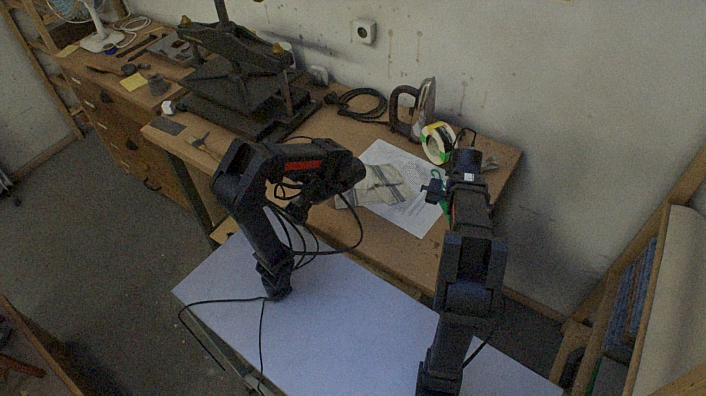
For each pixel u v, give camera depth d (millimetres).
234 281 1020
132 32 1950
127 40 1910
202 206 1815
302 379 855
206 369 1703
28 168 2561
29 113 2443
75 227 2248
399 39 1313
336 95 1483
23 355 1286
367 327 927
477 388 827
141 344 1781
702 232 979
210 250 2113
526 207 1469
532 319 1792
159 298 1935
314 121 1430
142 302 1923
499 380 835
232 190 689
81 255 2117
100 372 1696
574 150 1207
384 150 1316
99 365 1717
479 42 1161
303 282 1011
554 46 1043
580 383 1120
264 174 691
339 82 1605
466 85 1283
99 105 1922
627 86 996
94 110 1967
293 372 865
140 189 2426
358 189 1208
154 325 1842
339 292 989
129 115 1756
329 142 882
